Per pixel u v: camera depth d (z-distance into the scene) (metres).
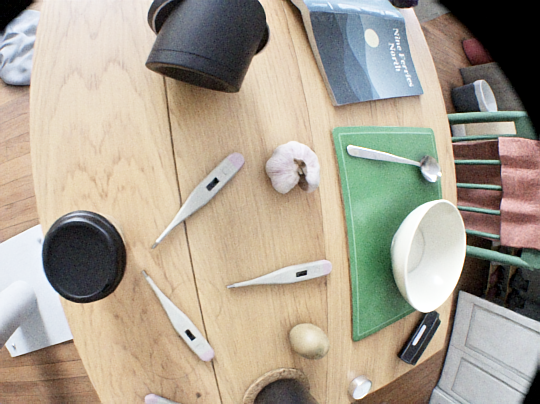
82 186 0.259
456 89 1.223
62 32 0.208
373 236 0.355
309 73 0.296
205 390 0.341
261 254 0.324
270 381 0.357
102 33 0.224
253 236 0.318
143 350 0.310
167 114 0.268
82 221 0.171
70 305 0.278
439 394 1.704
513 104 0.949
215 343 0.331
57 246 0.171
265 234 0.321
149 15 0.186
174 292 0.307
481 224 0.605
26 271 0.882
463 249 0.331
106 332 0.294
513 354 1.059
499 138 0.430
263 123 0.295
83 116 0.244
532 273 1.335
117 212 0.275
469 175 0.618
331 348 0.381
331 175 0.328
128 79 0.248
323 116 0.311
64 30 0.208
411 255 0.373
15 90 0.729
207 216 0.300
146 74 0.252
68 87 0.231
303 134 0.309
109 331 0.295
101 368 0.300
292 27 0.277
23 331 0.912
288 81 0.292
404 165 0.350
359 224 0.345
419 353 0.435
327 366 0.386
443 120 0.369
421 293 0.358
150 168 0.275
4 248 0.839
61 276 0.175
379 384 0.435
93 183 0.262
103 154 0.259
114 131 0.257
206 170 0.290
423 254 0.378
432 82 0.350
